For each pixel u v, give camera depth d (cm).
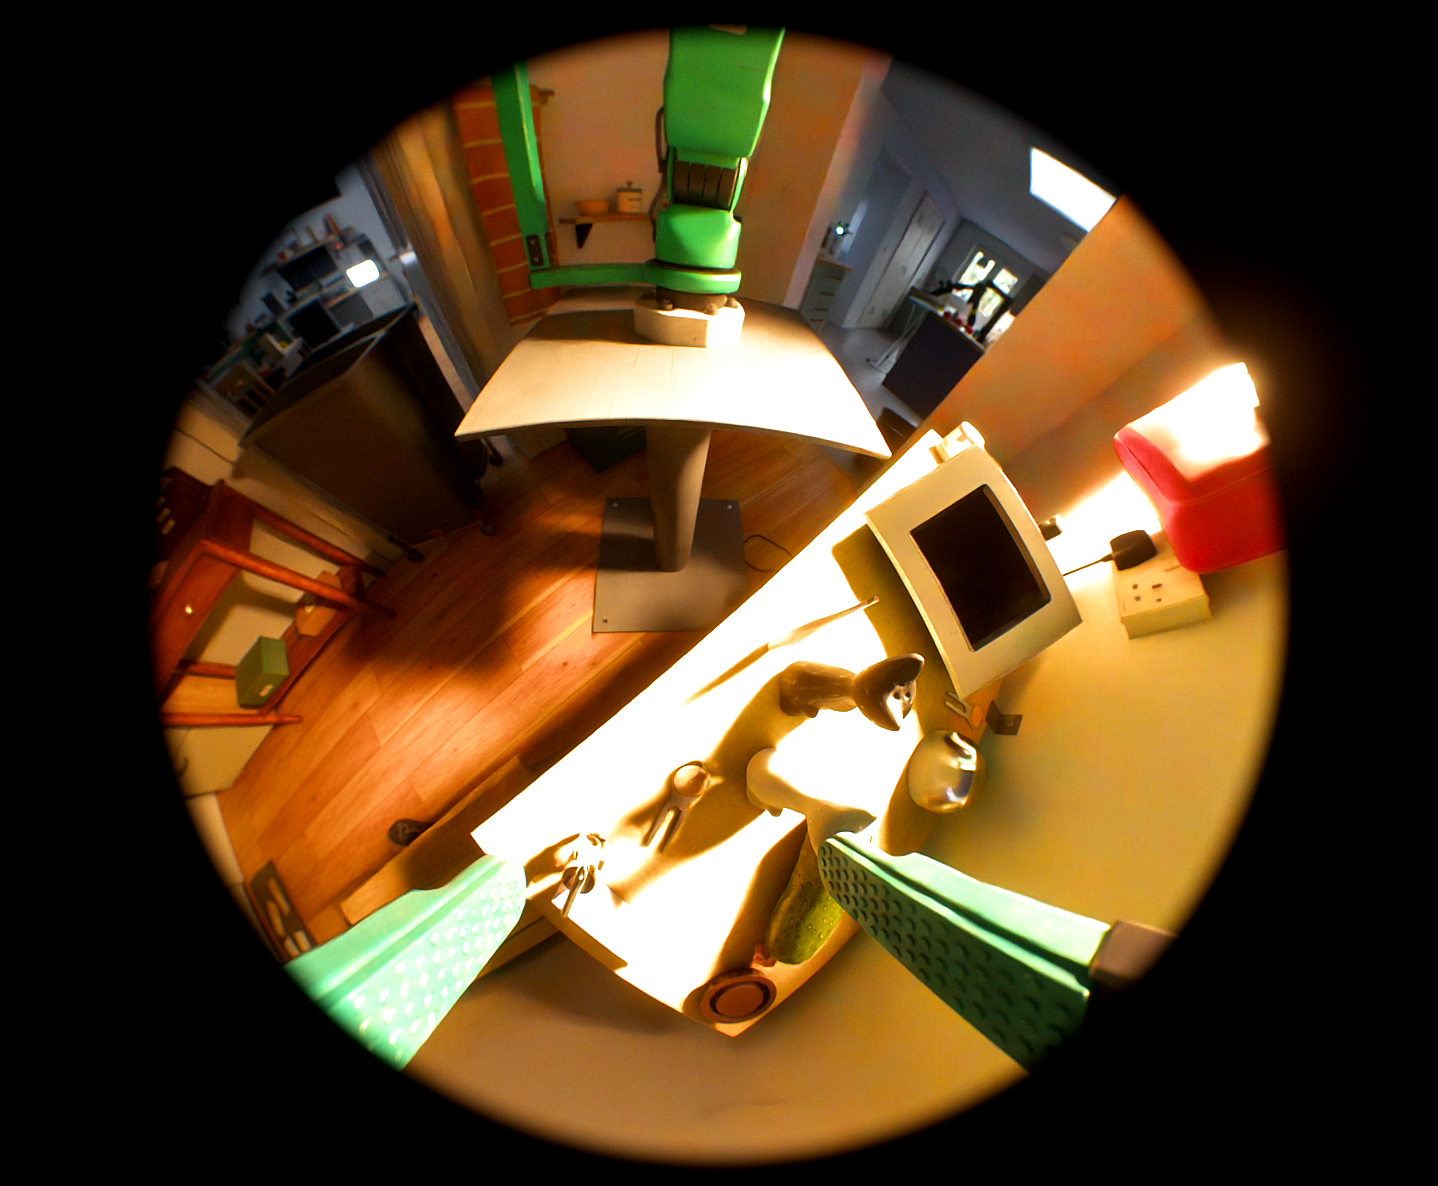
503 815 13.9
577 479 122.8
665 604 109.7
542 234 16.6
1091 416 35.8
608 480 125.3
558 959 28.3
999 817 14.9
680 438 49.0
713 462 139.3
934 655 24.2
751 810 17.3
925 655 23.9
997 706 24.9
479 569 100.6
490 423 21.4
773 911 13.3
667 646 106.0
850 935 13.9
